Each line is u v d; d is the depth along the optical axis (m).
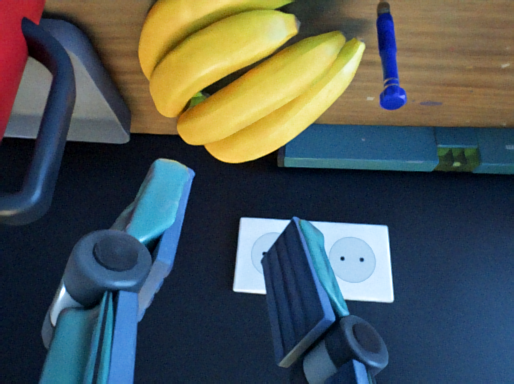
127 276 0.063
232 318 0.359
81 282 0.060
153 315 0.363
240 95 0.244
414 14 0.263
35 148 0.169
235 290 0.363
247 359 0.343
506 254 0.377
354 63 0.258
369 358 0.082
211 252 0.389
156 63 0.281
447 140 0.380
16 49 0.185
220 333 0.354
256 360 0.342
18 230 0.408
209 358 0.345
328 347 0.087
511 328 0.346
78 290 0.061
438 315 0.354
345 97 0.355
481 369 0.332
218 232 0.399
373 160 0.376
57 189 0.429
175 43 0.260
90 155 0.448
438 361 0.336
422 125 0.389
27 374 0.344
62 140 0.185
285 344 0.097
